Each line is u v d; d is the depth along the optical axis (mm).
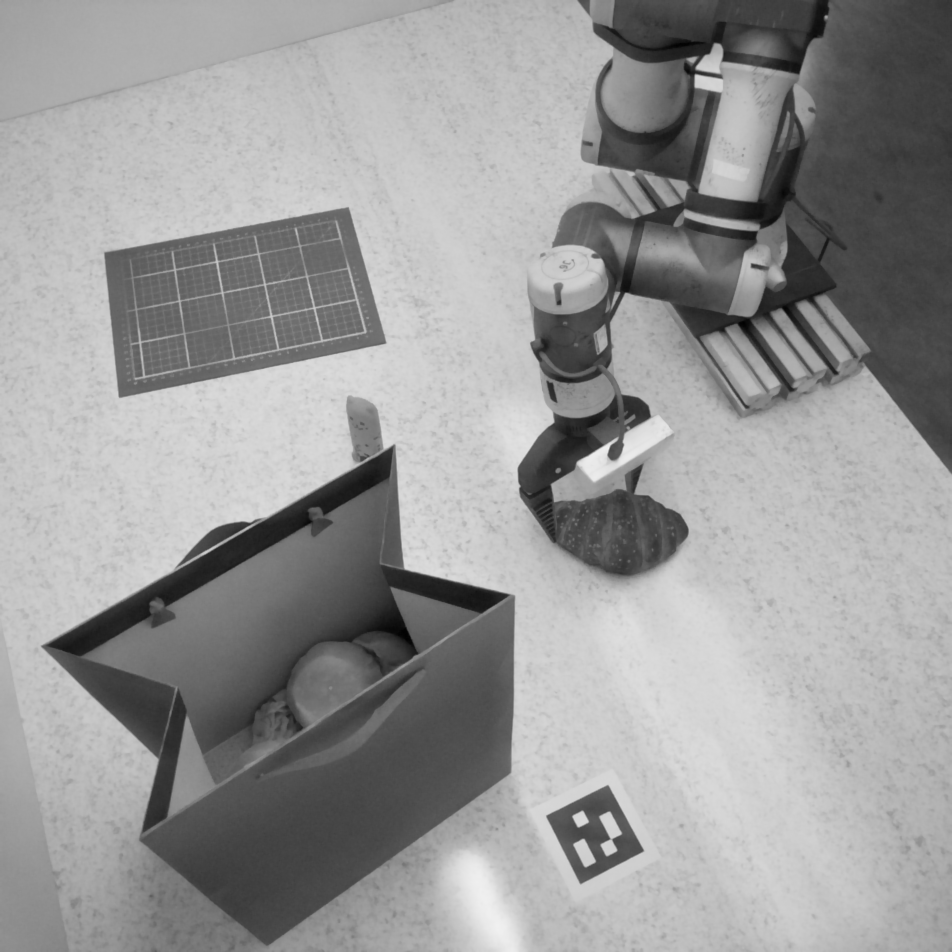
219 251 1219
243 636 760
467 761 791
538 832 873
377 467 671
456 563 1006
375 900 846
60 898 848
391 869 859
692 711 927
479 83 1377
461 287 1190
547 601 984
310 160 1302
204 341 1148
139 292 1186
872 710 927
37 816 873
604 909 842
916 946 826
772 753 907
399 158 1303
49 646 596
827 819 878
